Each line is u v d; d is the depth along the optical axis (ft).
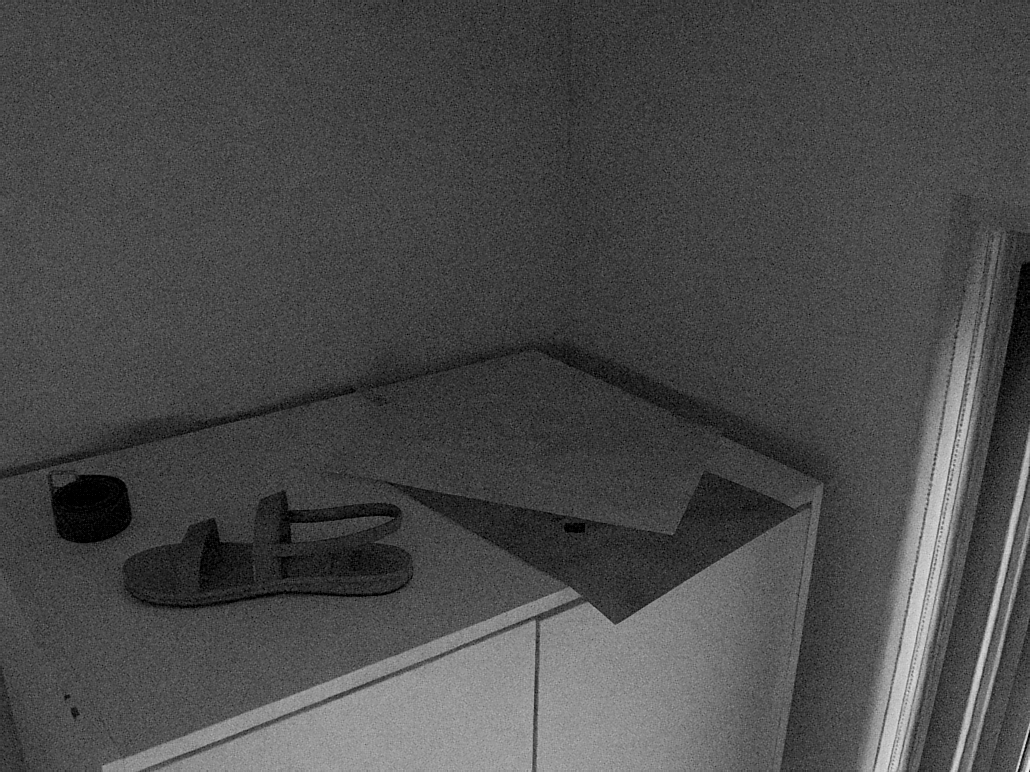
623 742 3.483
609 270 4.786
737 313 4.208
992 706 4.238
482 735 3.066
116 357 3.907
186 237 3.921
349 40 4.047
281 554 2.968
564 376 4.621
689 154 4.228
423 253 4.556
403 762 2.913
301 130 4.053
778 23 3.723
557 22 4.575
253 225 4.063
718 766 3.885
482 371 4.673
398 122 4.285
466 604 2.993
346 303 4.413
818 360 3.924
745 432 4.314
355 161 4.230
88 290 3.767
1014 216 3.255
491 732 3.085
